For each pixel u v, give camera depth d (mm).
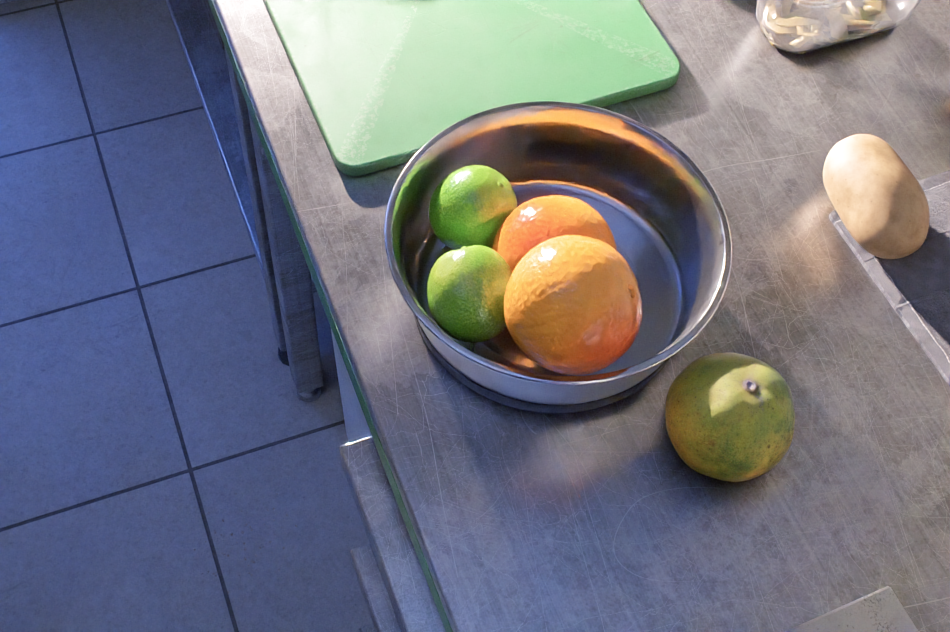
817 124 930
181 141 2061
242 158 1789
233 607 1632
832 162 855
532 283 691
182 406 1791
